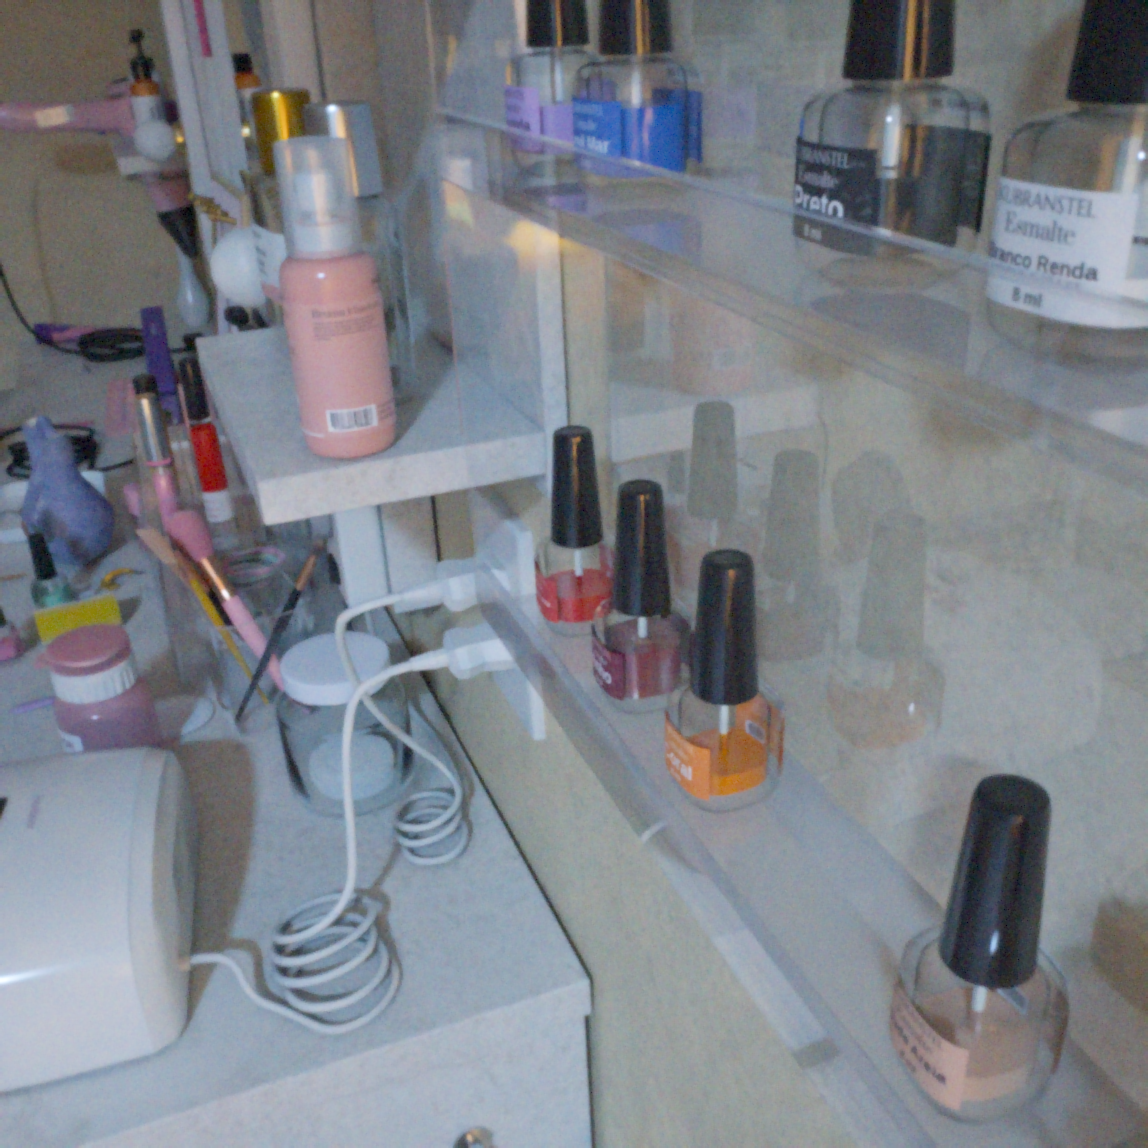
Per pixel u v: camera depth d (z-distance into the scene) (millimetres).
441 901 670
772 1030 411
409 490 458
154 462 812
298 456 457
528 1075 635
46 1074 564
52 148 1797
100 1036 563
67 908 563
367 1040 584
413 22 521
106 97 1629
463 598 584
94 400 1532
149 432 802
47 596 994
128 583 1050
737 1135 467
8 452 1369
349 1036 587
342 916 651
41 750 822
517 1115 645
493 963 626
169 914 593
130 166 1334
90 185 1837
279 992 614
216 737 827
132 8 1758
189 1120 554
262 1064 574
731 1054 454
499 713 697
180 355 1760
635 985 554
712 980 456
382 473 451
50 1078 565
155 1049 578
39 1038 553
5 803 620
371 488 452
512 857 700
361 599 756
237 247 652
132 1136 545
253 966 631
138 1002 562
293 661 726
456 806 715
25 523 1059
